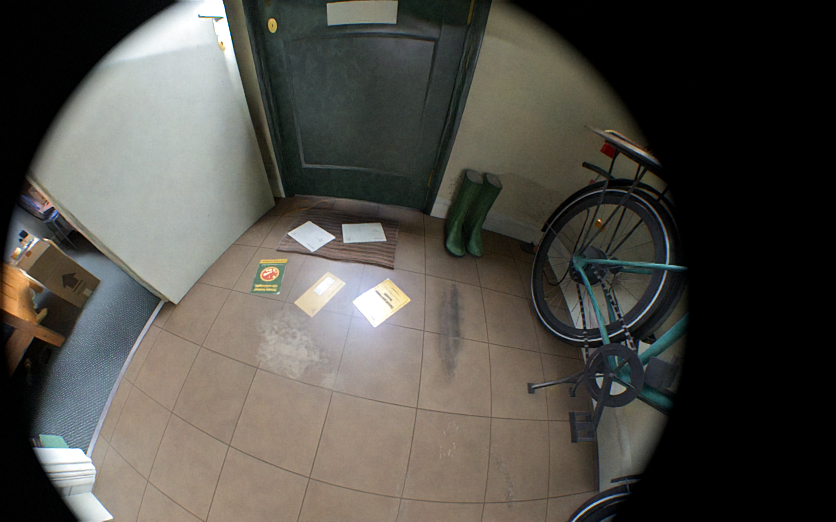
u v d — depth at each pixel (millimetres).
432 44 433
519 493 401
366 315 783
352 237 1014
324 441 548
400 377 653
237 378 652
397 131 795
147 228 566
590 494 324
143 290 882
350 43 492
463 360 672
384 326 757
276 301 824
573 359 627
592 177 567
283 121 840
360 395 625
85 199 329
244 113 694
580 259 486
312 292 844
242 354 701
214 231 880
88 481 337
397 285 858
